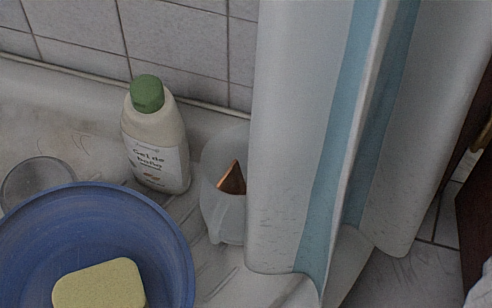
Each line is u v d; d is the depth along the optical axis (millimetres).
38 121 1184
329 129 711
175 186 1096
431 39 646
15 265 1023
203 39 1006
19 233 1008
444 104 689
